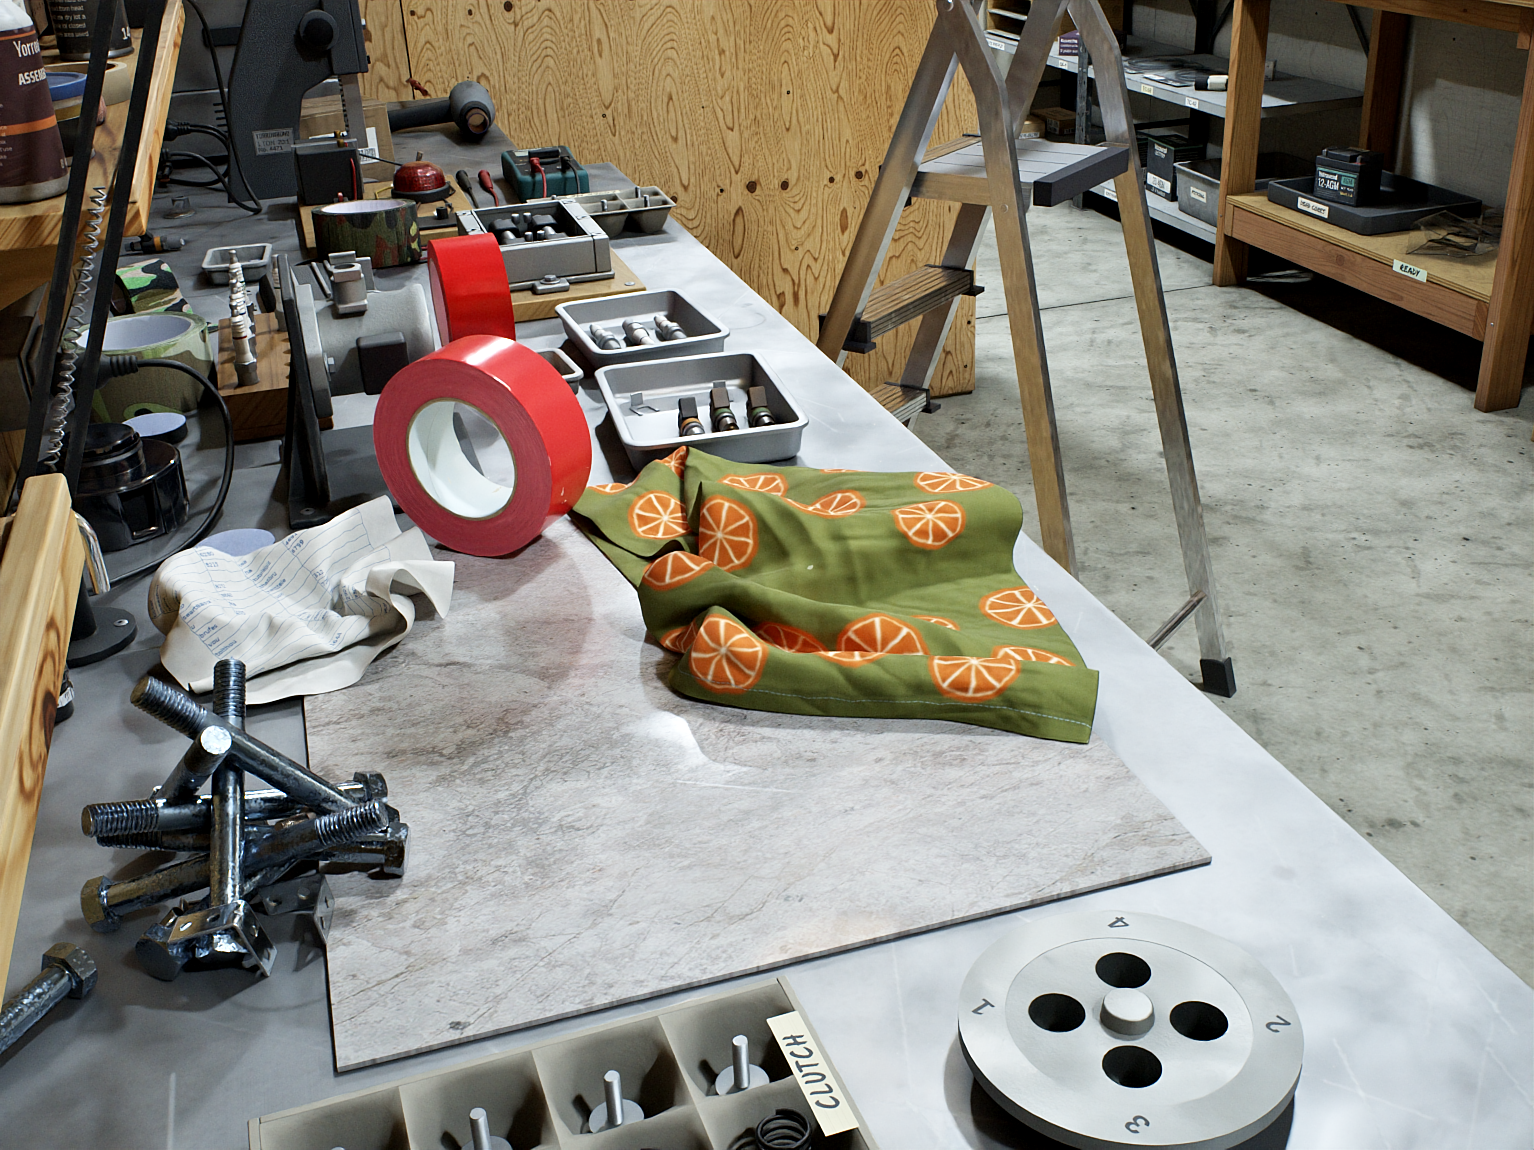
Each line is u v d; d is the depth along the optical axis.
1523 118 3.313
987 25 5.979
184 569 0.911
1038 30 2.210
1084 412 3.693
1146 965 0.613
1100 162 2.125
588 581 0.969
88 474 1.046
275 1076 0.607
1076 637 0.886
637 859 0.714
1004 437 3.576
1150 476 3.342
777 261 3.547
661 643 0.886
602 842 0.727
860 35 3.395
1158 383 2.369
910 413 2.565
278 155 2.068
